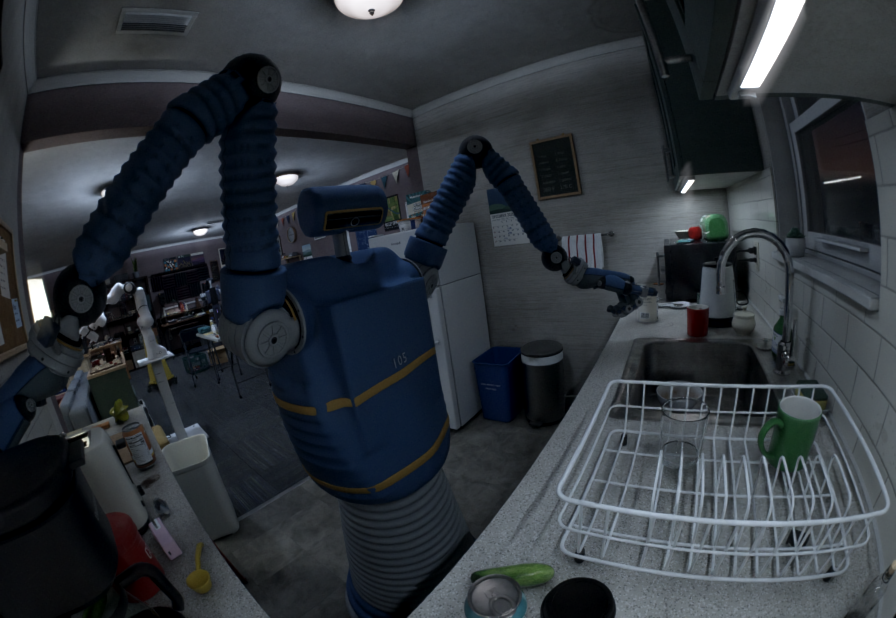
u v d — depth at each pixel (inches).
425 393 36.13
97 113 36.81
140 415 38.37
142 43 34.10
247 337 21.81
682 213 66.59
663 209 69.17
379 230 188.71
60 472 5.67
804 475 11.94
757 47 5.38
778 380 22.39
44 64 21.92
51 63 23.12
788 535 9.14
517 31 60.02
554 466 21.76
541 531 16.31
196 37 39.84
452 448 85.98
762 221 35.48
